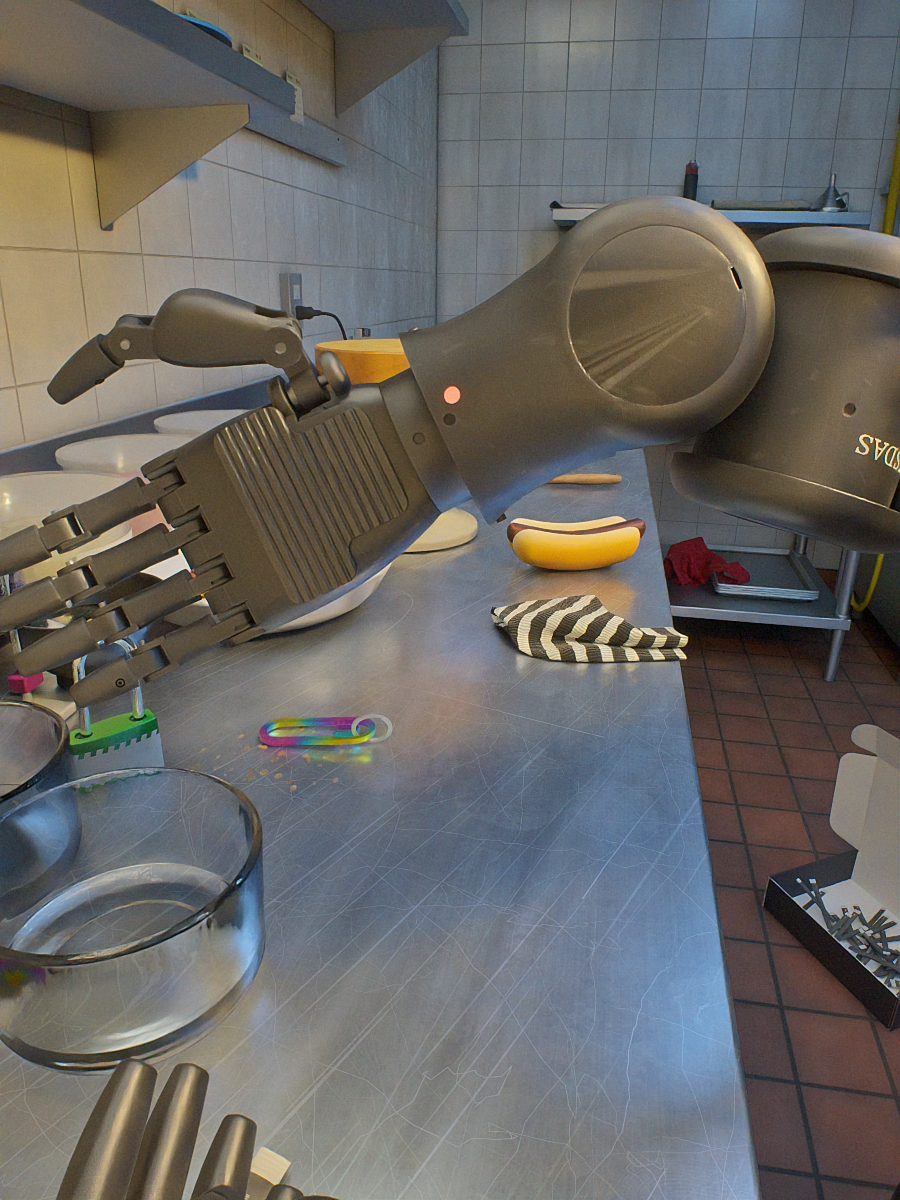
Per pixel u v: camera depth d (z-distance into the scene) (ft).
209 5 4.113
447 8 5.329
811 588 8.639
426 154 8.966
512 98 9.113
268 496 0.963
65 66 2.550
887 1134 3.827
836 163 8.711
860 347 0.830
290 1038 1.025
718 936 1.198
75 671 1.402
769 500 0.855
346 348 2.713
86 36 2.236
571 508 3.496
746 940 5.038
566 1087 0.965
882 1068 4.172
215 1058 0.995
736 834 6.035
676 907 1.255
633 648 2.131
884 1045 4.305
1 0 1.924
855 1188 3.585
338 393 0.953
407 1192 0.846
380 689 1.924
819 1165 3.691
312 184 5.744
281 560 0.976
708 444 0.934
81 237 3.304
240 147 4.612
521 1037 1.031
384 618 2.330
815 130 8.640
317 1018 1.055
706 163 8.965
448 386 0.853
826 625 8.182
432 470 0.921
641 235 0.790
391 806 1.494
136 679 1.017
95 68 2.582
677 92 8.774
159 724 1.757
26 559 0.988
